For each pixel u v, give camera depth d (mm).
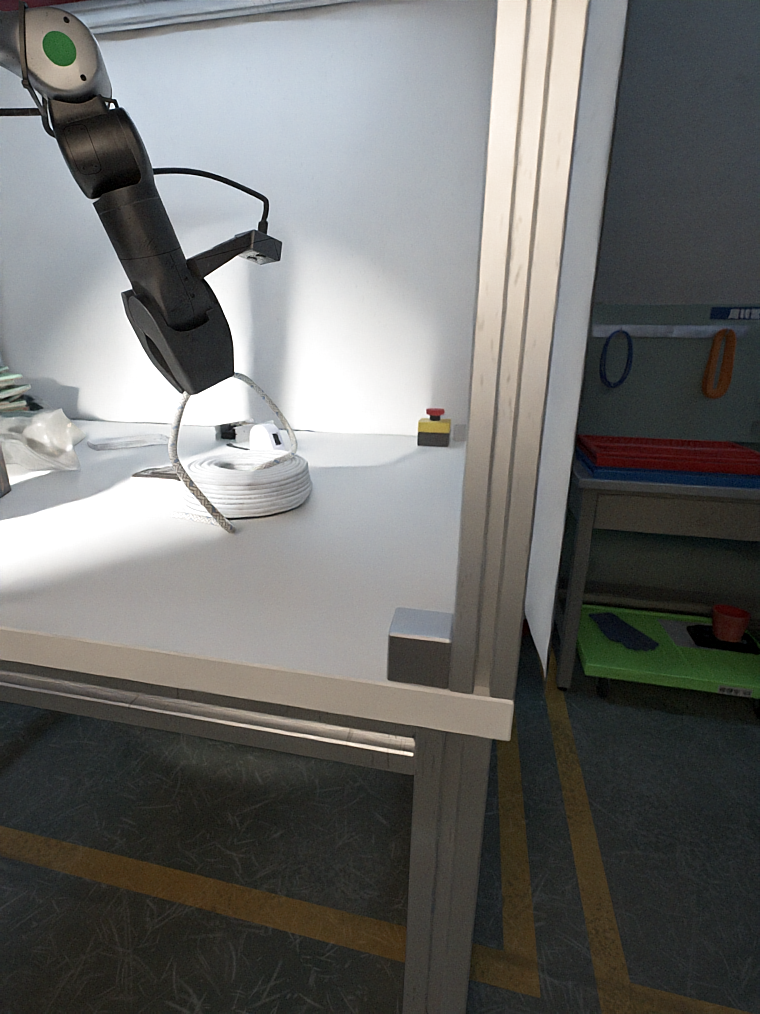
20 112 495
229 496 613
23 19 433
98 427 1307
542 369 260
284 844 1166
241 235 586
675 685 1571
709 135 1718
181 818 1227
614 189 1815
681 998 898
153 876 1092
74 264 1320
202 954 954
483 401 270
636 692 1700
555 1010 880
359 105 1084
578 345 299
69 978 915
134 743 1455
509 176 241
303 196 1167
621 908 1042
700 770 1388
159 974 923
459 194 1094
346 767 1382
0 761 1386
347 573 487
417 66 1049
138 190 500
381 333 1201
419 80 1055
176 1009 875
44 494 726
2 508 663
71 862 1119
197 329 571
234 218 1204
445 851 381
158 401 1383
